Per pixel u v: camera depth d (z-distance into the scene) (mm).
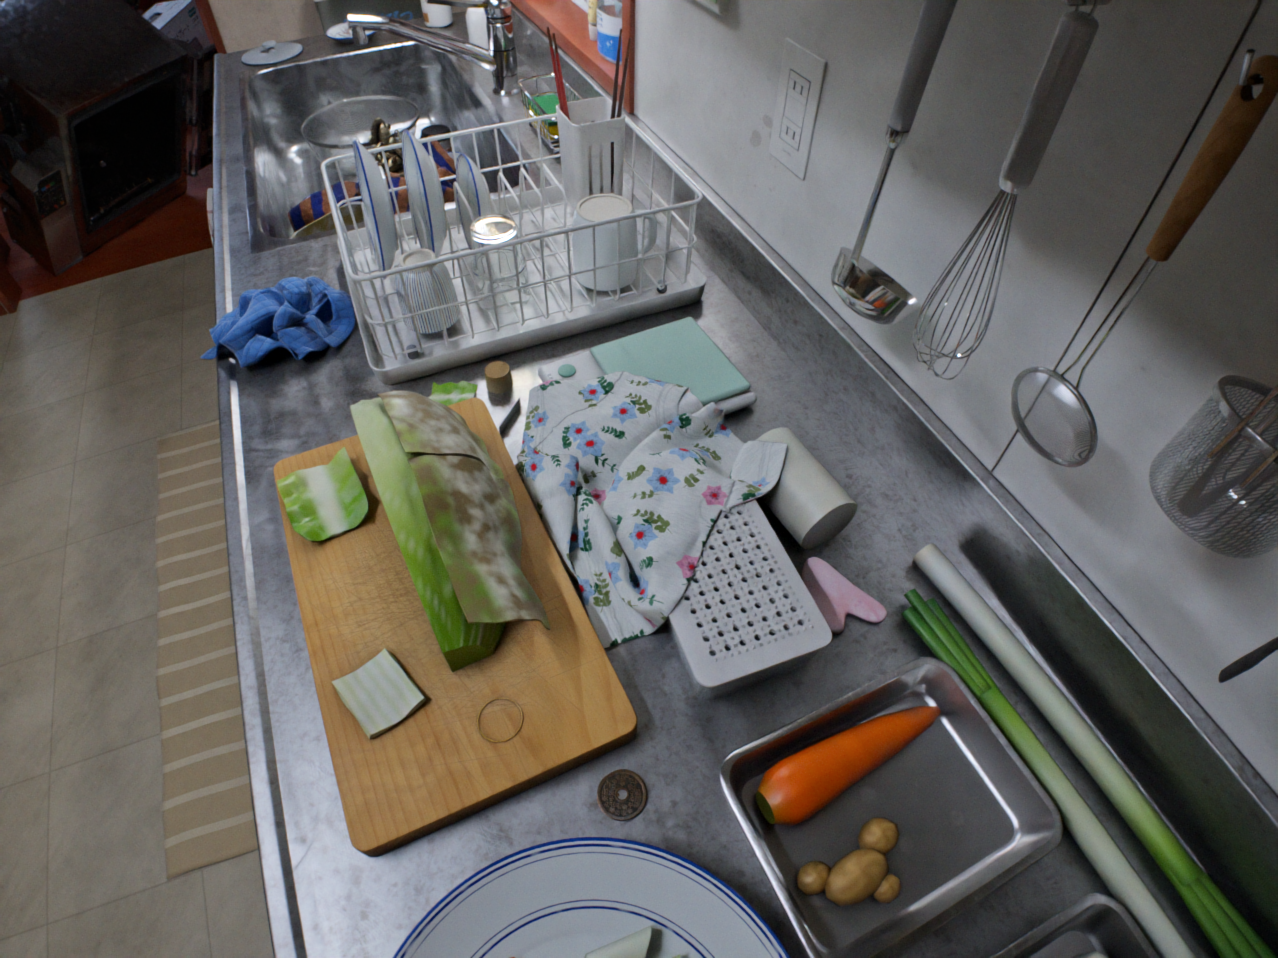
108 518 1678
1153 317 408
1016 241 486
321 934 437
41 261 2305
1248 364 362
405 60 1504
